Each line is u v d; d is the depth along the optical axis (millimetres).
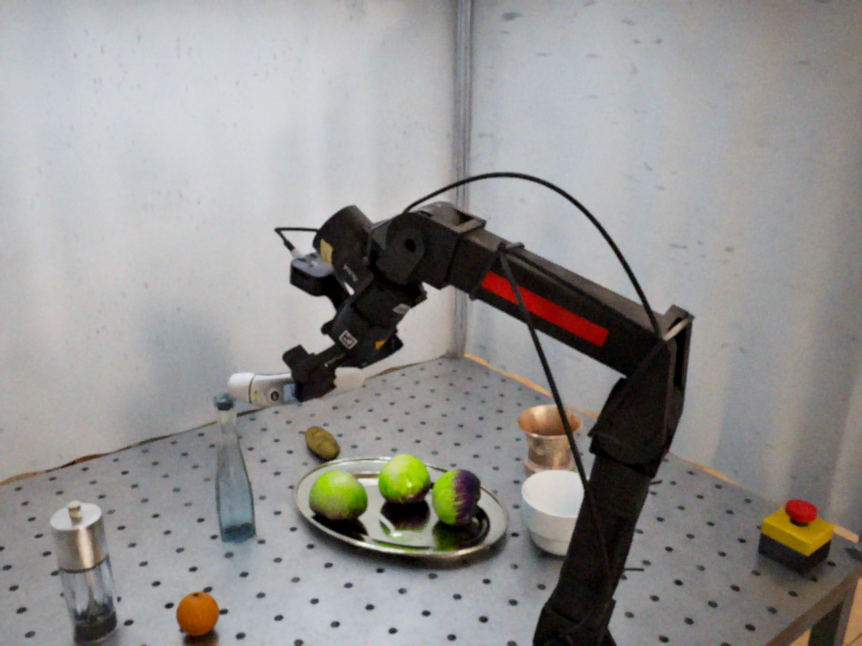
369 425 1432
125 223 1249
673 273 1269
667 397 602
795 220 1075
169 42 1209
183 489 1221
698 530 1121
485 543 1052
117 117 1196
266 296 1438
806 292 1080
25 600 974
